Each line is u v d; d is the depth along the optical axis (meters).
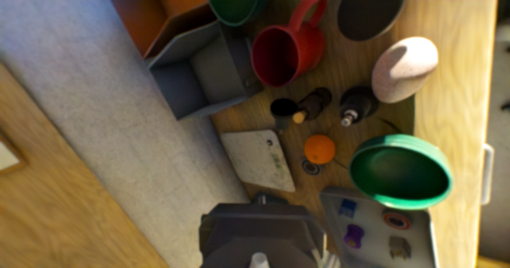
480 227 1.001
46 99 0.359
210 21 0.382
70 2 0.387
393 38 0.231
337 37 0.268
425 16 0.205
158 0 0.464
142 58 0.435
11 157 0.303
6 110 0.313
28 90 0.343
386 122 0.283
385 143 0.235
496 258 1.028
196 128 0.589
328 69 0.298
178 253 0.536
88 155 0.401
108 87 0.429
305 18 0.282
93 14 0.414
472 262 0.307
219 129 0.609
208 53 0.453
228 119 0.547
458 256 0.317
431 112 0.243
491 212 0.937
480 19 0.183
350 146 0.342
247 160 0.555
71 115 0.384
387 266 0.431
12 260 0.314
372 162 0.310
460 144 0.241
